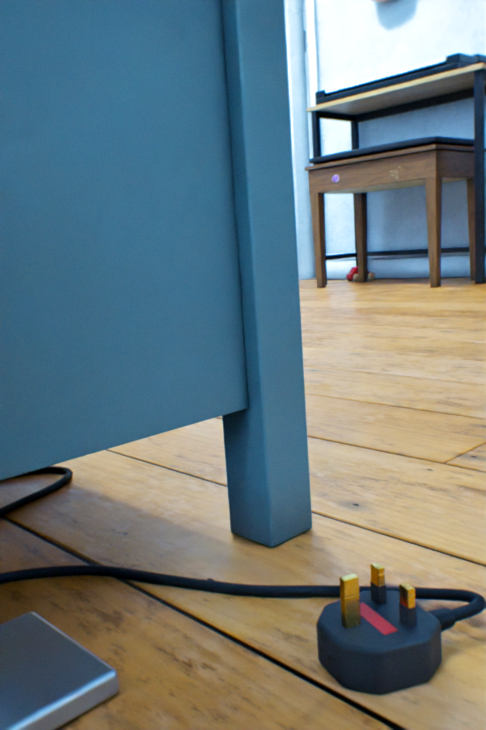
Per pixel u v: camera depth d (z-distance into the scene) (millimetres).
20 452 331
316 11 3053
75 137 339
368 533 454
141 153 365
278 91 414
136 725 288
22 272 325
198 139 391
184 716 291
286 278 431
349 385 910
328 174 2593
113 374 363
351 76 2977
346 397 842
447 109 2690
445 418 718
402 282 2715
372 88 2560
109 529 491
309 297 2325
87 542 471
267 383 426
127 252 364
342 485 546
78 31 336
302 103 3139
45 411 338
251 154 403
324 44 3050
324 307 1951
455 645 327
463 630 339
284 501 445
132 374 372
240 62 393
